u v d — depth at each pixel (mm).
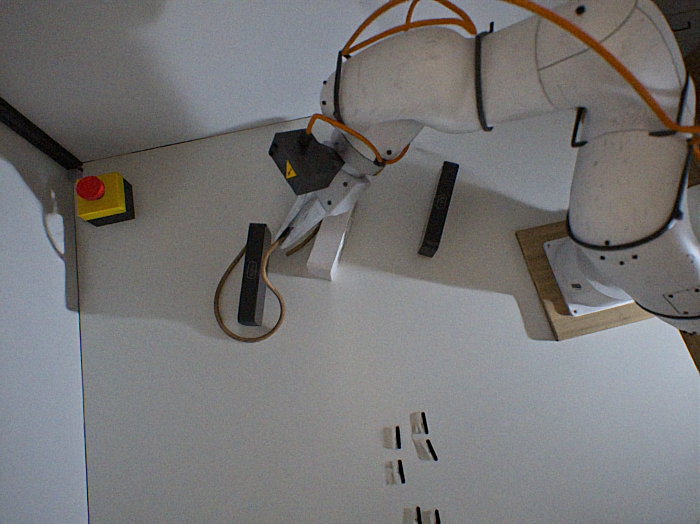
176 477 614
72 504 573
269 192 751
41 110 627
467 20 350
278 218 736
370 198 748
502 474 617
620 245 320
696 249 322
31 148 659
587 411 643
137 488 609
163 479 613
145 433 631
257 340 666
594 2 291
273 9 557
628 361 666
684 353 670
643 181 307
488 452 625
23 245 592
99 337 674
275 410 642
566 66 306
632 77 278
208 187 754
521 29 331
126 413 640
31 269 597
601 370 661
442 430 634
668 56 298
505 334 677
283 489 610
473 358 666
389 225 733
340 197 526
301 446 627
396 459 622
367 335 676
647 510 603
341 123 428
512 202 747
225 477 614
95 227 730
